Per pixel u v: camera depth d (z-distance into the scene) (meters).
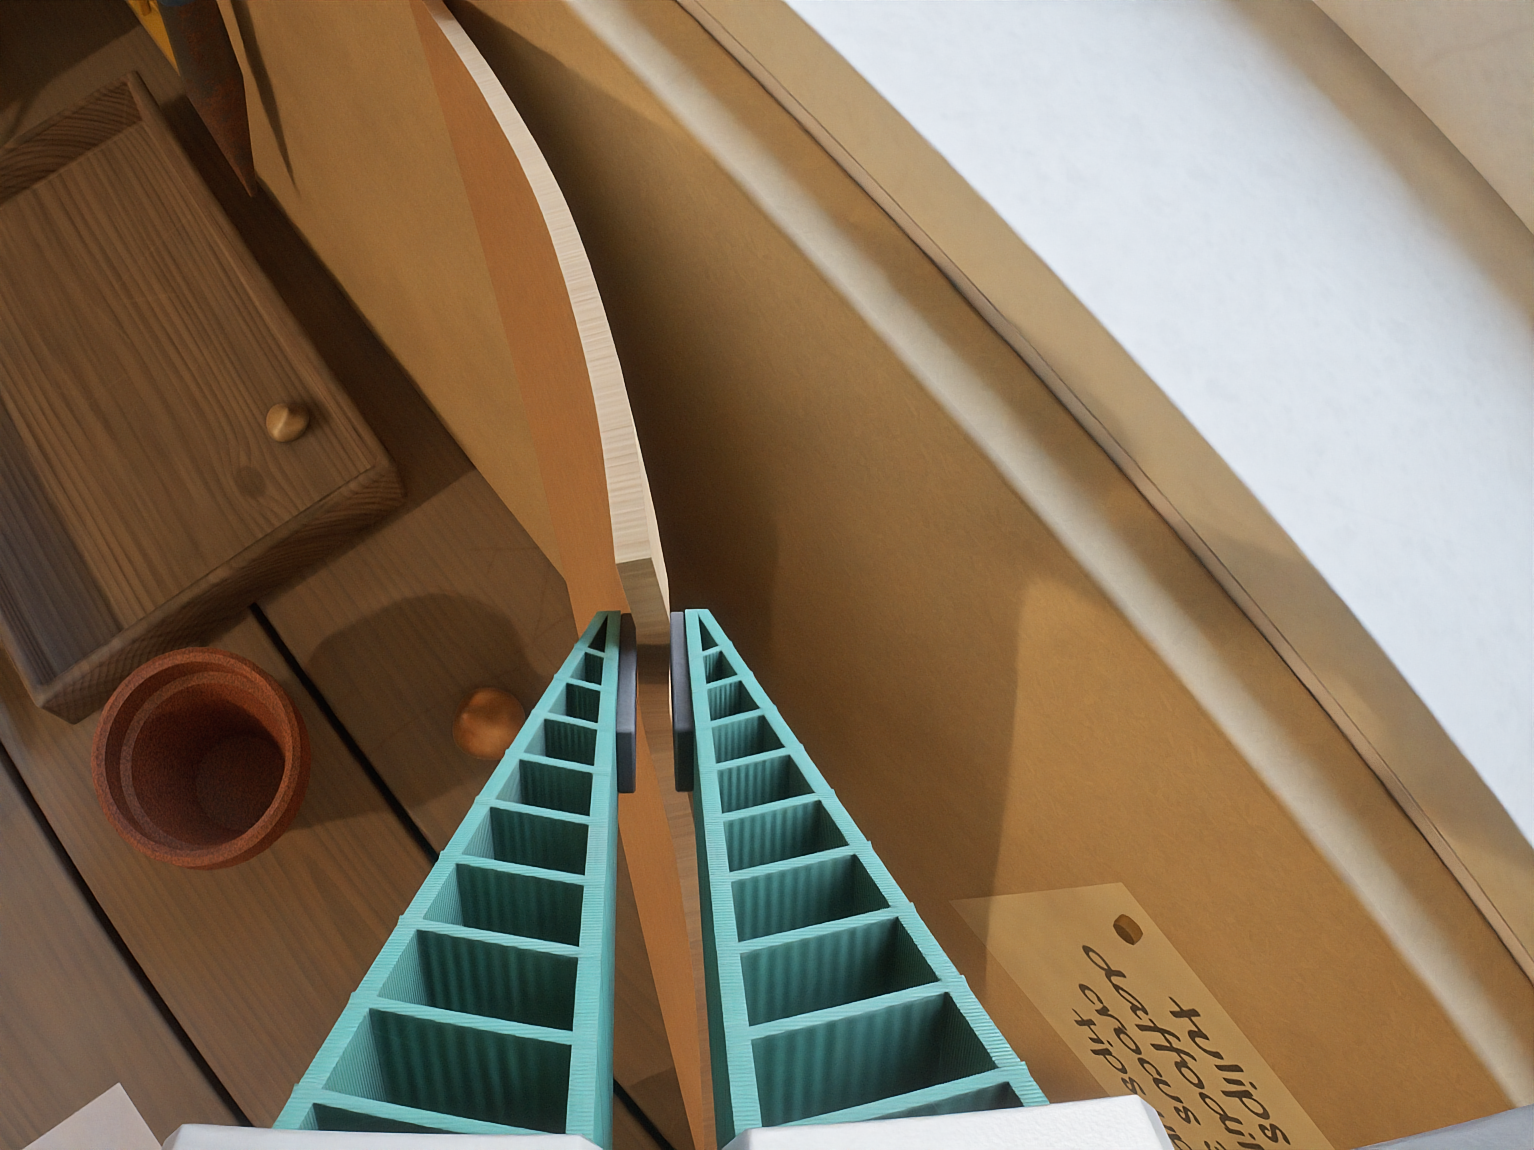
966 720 0.289
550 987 0.086
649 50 0.226
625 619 0.155
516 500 0.565
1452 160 0.223
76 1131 0.473
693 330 0.278
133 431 0.572
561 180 0.285
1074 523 0.208
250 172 0.518
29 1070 0.477
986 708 0.275
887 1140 0.062
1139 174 0.206
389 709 0.558
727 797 0.115
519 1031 0.075
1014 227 0.198
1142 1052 0.329
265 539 0.529
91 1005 0.493
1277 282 0.203
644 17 0.229
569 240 0.173
